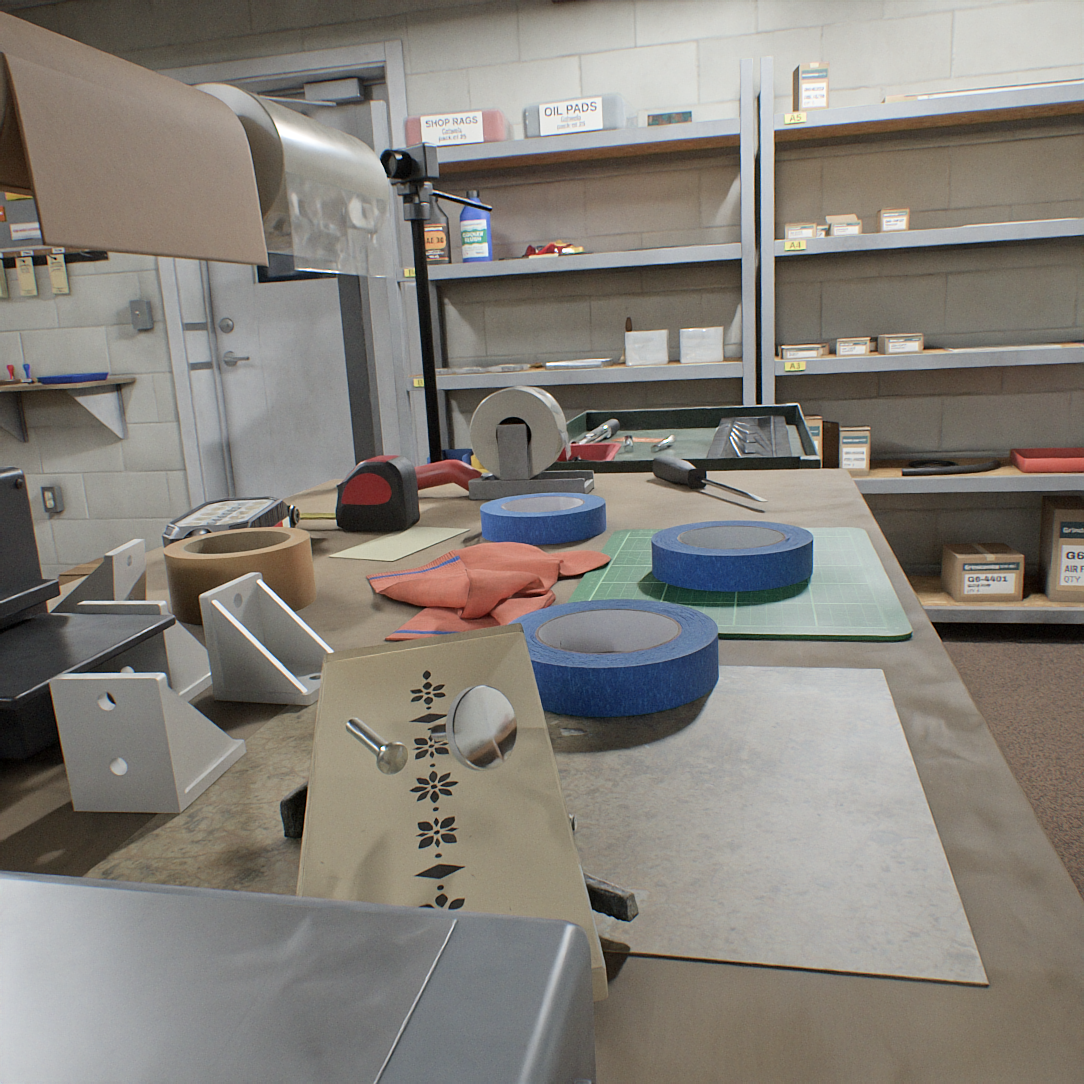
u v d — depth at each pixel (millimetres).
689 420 1969
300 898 233
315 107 3816
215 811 408
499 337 3654
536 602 647
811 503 985
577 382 3173
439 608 680
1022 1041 258
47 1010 196
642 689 479
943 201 3228
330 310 3989
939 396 3368
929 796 388
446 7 3433
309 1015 191
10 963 212
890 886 328
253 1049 183
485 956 207
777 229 3359
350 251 1184
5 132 602
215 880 355
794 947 300
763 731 455
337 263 1211
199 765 426
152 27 3676
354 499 958
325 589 757
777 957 296
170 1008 195
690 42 3289
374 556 855
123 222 691
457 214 3586
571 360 3356
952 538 3463
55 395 4122
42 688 412
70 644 463
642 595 681
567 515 867
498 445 1092
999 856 344
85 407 3861
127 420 4074
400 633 629
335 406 4078
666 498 1056
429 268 3195
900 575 706
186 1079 176
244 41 3614
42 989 203
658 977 291
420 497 1151
